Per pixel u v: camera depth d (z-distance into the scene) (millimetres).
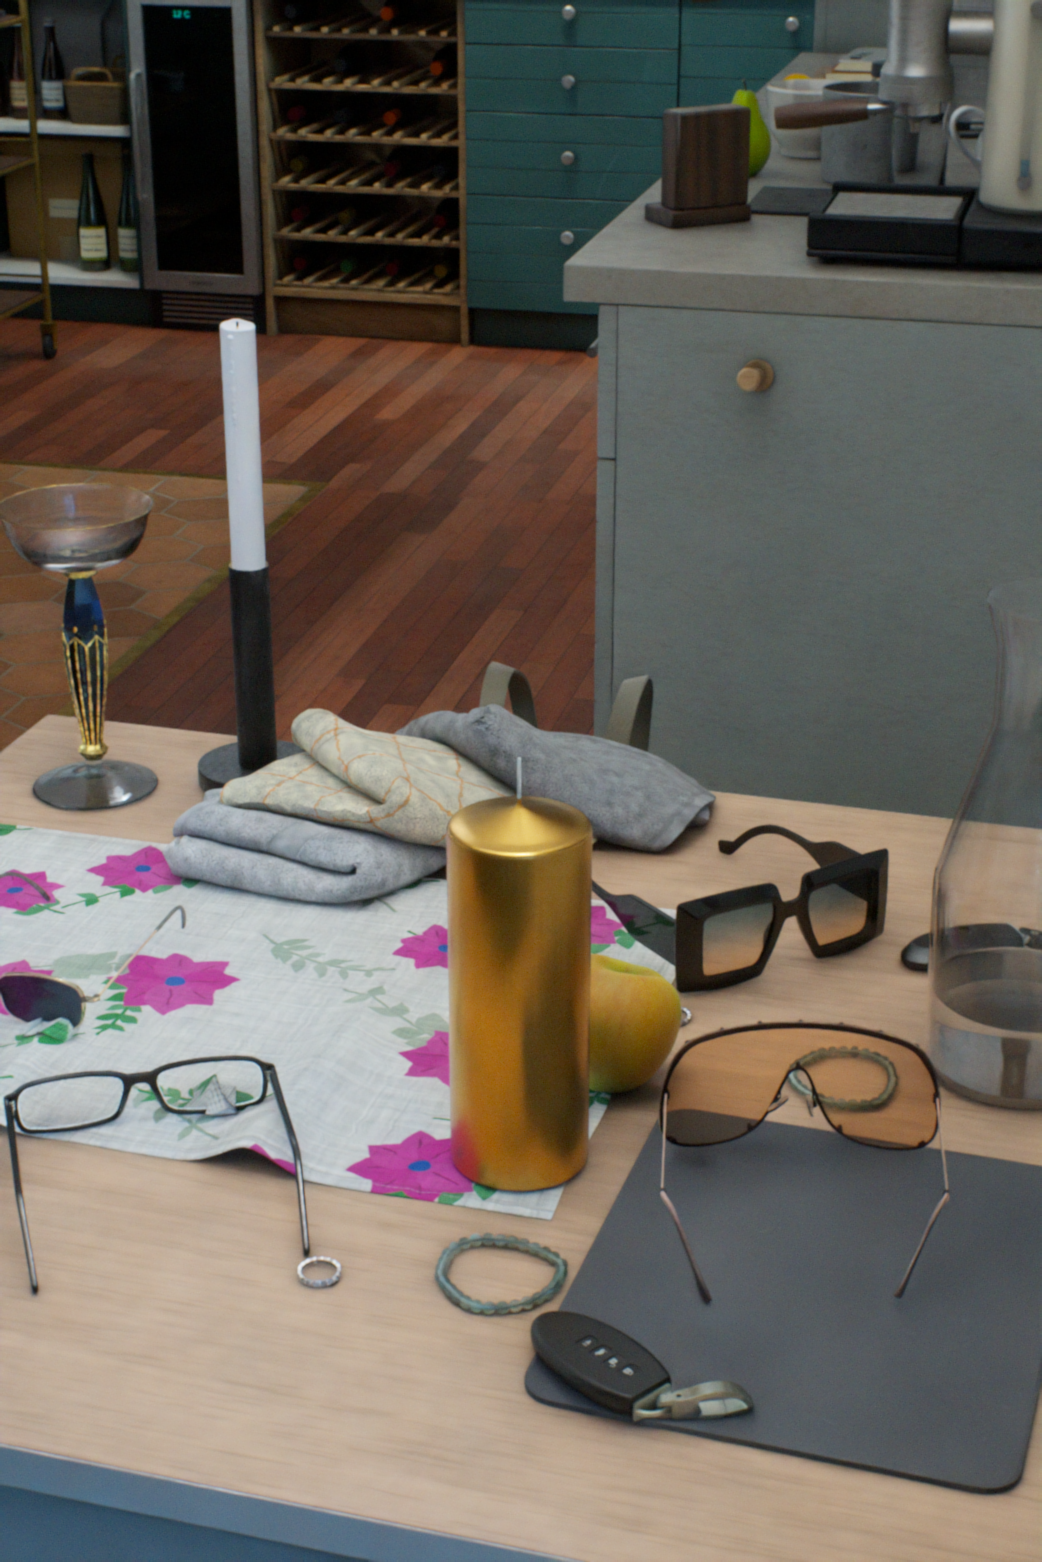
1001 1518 975
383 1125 1244
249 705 1611
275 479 4904
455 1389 1050
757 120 2884
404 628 4113
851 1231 1153
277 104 5899
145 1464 1005
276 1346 1078
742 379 2383
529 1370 1057
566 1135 1182
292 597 4257
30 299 5704
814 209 2695
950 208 2500
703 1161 1209
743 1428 1021
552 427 5264
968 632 2503
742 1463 1005
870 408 2438
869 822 1584
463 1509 980
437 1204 1180
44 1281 1122
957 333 2388
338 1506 982
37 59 6459
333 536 4571
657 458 2511
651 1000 1239
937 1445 1011
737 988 1379
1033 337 2372
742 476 2497
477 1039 1158
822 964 1405
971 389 2406
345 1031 1312
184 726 3717
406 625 4126
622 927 1446
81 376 5669
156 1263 1135
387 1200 1183
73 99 5984
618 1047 1235
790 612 2541
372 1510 979
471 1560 968
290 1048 1313
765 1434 1018
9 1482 1023
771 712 2589
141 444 5144
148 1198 1185
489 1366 1064
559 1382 1049
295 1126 1228
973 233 2396
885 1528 969
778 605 2541
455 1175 1201
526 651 4012
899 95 2426
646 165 5628
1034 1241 1146
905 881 1505
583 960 1155
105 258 6155
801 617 2540
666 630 2582
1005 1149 1225
